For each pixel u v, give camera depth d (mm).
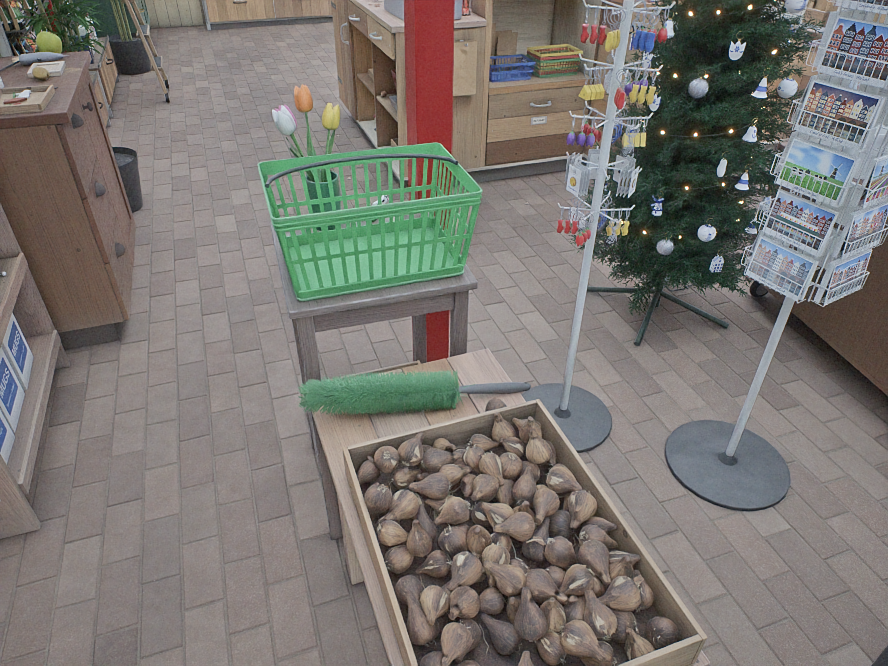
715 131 2205
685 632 929
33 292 2240
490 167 3752
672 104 2044
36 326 2312
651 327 2671
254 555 1792
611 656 891
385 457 1143
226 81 5532
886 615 1659
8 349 2010
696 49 2074
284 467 2052
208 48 6472
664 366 2466
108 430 2175
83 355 2500
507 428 1240
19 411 2006
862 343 2230
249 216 3469
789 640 1604
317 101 5098
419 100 1629
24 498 1790
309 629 1620
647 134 2204
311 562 1773
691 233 2299
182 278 2957
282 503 1934
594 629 901
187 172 3945
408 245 1357
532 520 1041
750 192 2368
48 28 2963
